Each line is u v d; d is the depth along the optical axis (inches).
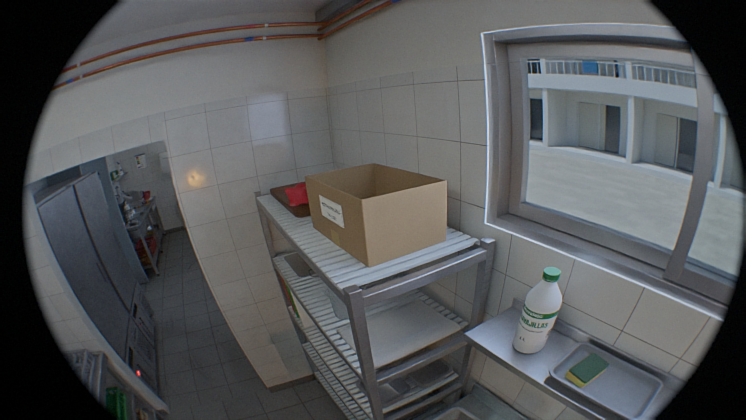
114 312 65.02
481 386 41.86
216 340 99.70
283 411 70.32
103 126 38.43
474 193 35.30
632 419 13.41
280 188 57.91
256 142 56.15
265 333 70.26
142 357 69.40
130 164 173.71
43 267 35.40
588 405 17.72
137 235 133.54
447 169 38.01
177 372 79.72
